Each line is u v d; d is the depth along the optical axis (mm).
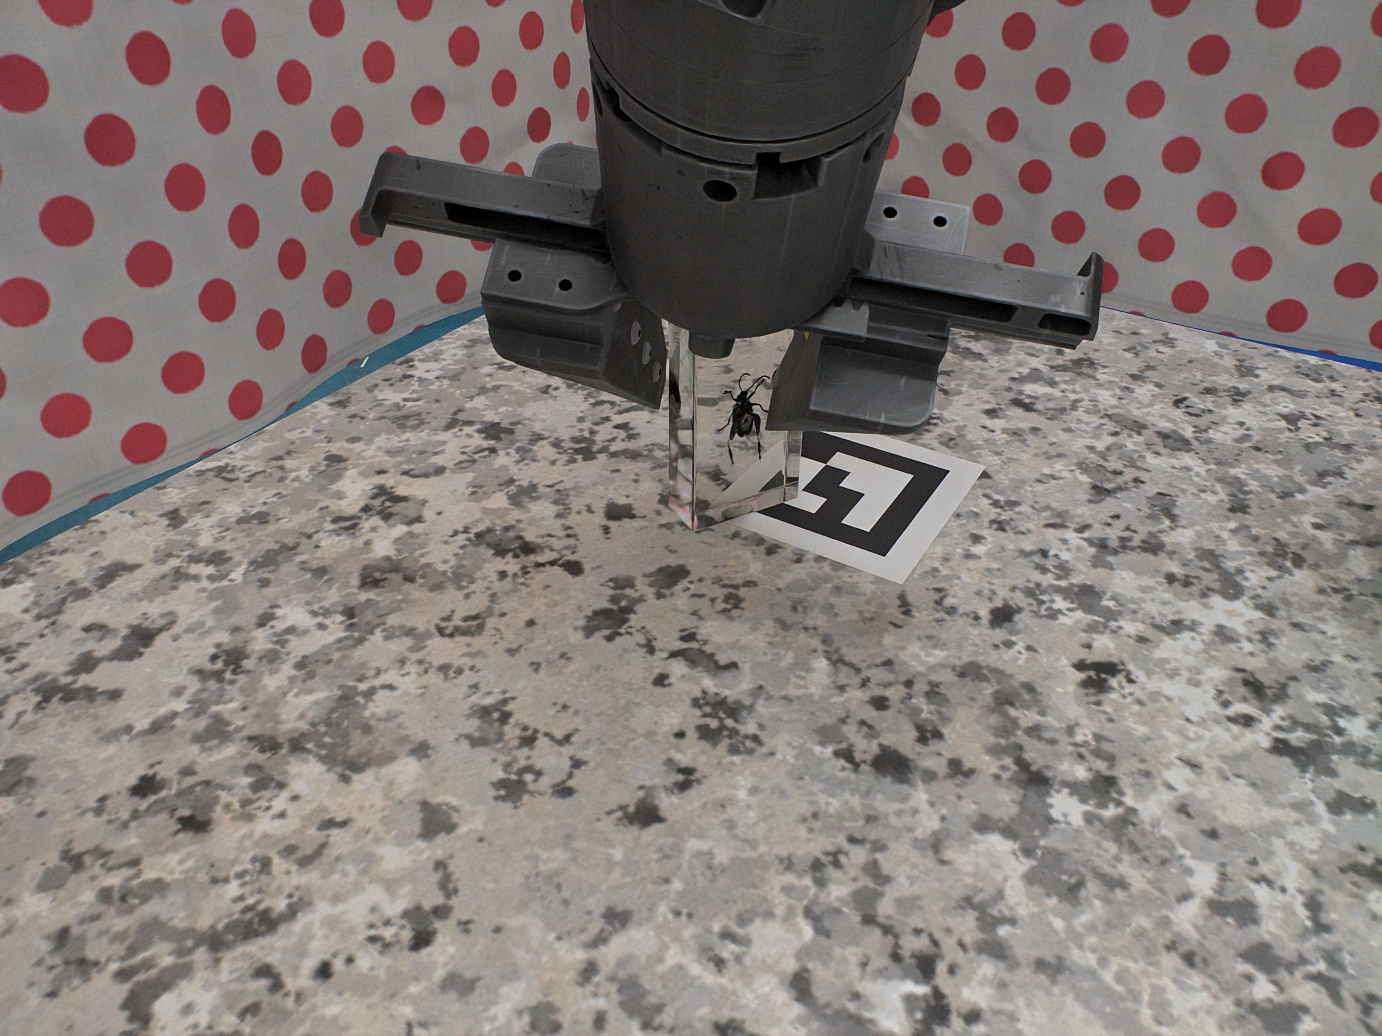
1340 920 230
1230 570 331
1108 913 232
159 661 295
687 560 334
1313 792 259
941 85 491
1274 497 364
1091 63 446
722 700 284
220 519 351
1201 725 277
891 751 269
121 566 330
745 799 257
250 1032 209
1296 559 336
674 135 169
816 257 204
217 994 215
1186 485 370
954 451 388
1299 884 238
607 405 415
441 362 444
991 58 470
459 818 252
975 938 226
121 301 339
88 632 305
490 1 430
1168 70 431
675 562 333
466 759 267
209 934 226
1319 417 410
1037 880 238
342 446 389
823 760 267
